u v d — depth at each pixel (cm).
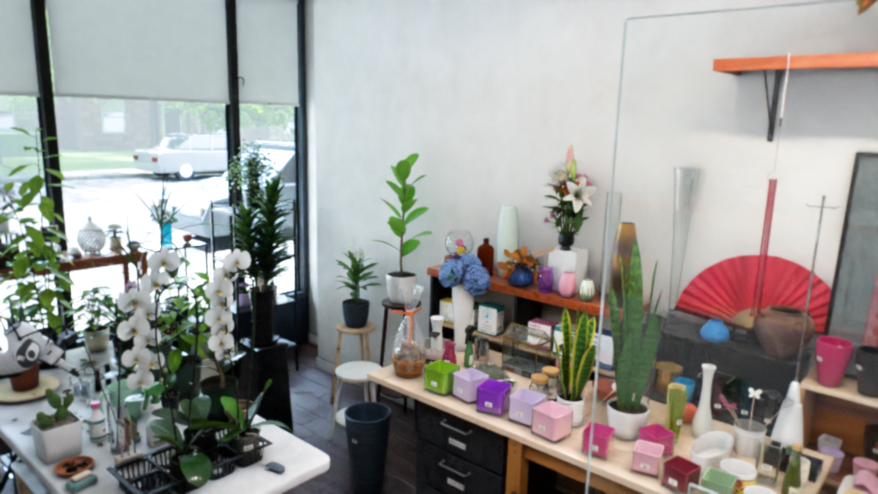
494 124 362.6
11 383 273.2
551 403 257.5
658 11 293.6
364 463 329.5
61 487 209.6
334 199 465.2
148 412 263.8
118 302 187.6
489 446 270.3
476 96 368.3
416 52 394.0
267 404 385.7
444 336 390.2
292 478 219.5
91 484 211.7
